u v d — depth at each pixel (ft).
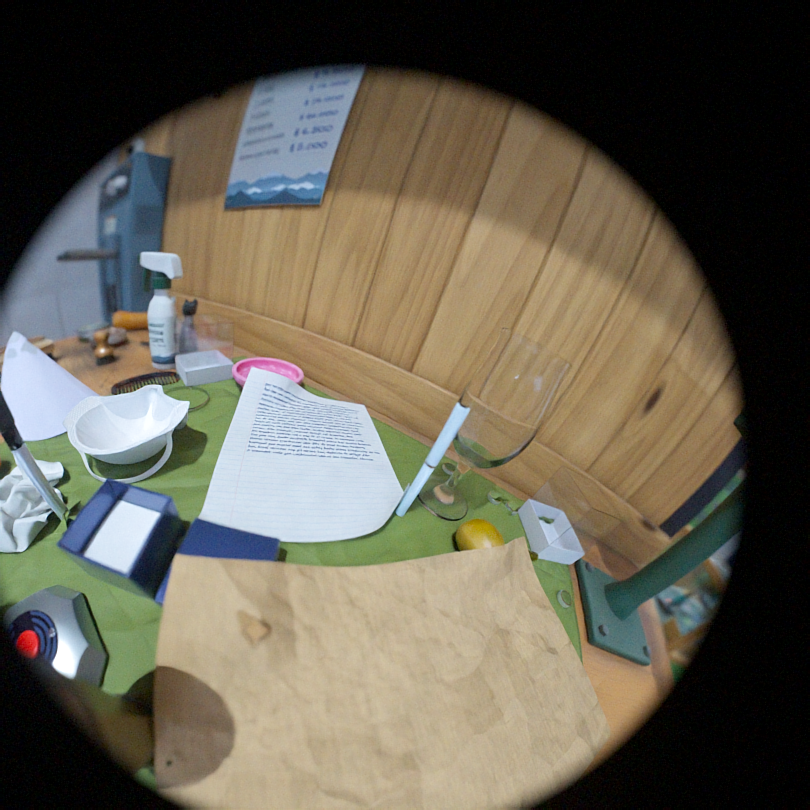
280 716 0.314
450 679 0.442
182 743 0.198
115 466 0.616
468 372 1.152
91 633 0.270
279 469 0.854
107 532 0.402
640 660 0.448
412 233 0.922
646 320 0.590
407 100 0.500
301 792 0.207
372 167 0.790
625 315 0.641
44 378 0.510
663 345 0.584
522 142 0.457
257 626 0.386
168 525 0.462
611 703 0.359
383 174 0.796
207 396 1.079
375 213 0.931
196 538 0.484
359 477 0.942
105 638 0.292
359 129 0.673
